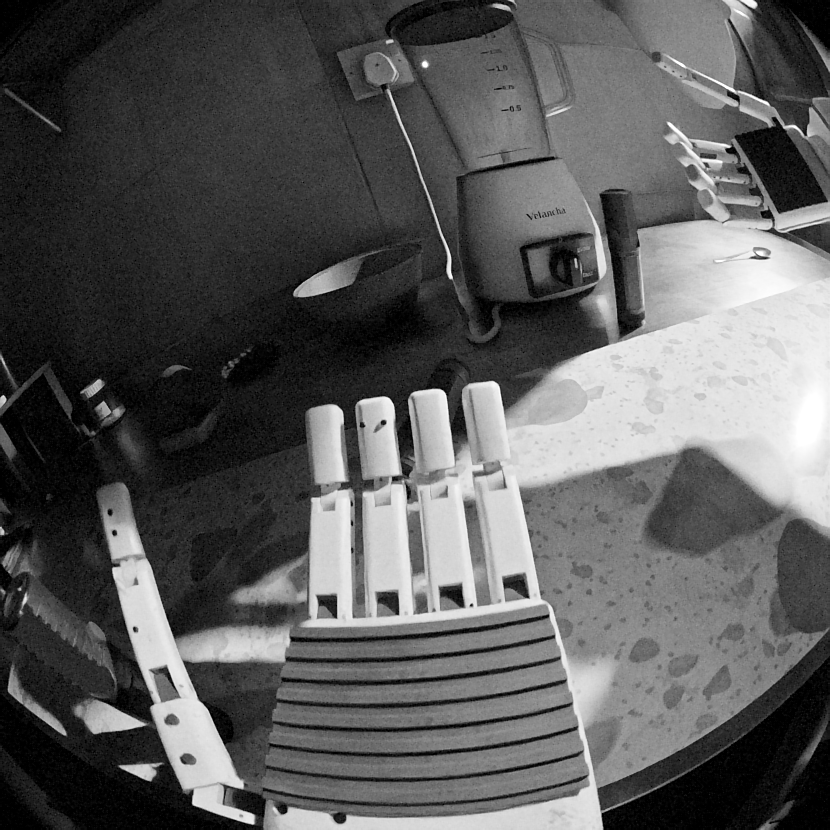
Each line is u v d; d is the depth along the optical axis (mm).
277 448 333
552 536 182
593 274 359
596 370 276
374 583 120
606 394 252
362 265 542
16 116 229
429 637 94
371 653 90
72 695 143
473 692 76
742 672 85
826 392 161
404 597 116
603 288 394
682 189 530
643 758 80
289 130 455
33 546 339
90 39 199
